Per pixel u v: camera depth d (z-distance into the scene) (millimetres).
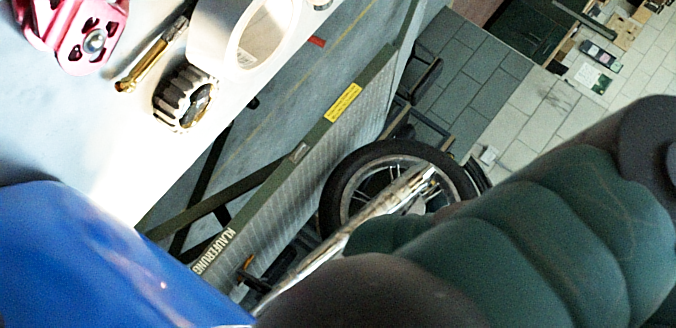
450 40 5289
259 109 3337
